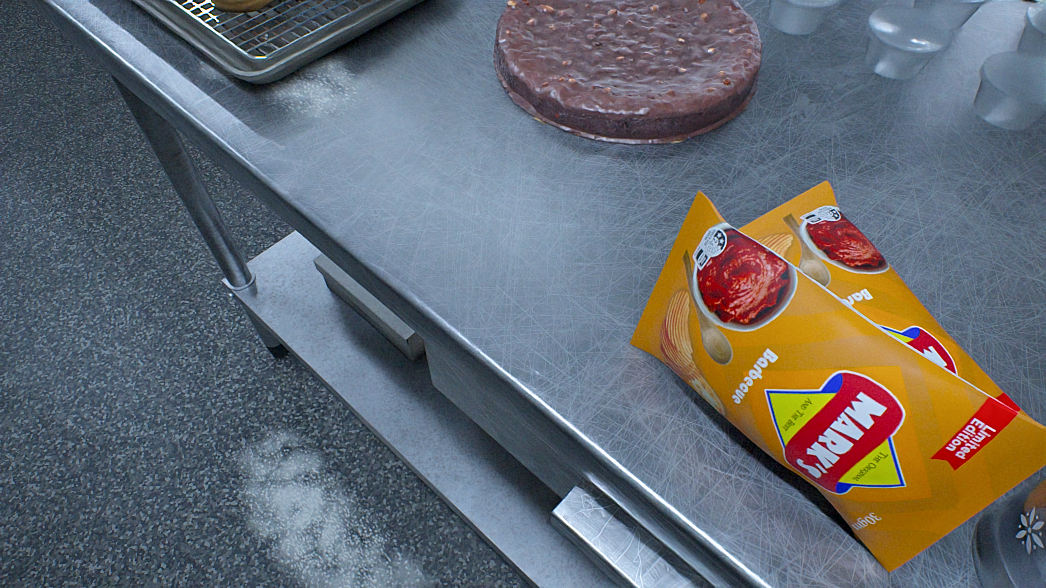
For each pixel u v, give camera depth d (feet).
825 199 1.359
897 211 1.567
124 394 4.411
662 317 1.248
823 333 0.996
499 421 1.692
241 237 5.212
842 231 1.291
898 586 1.083
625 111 1.636
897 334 1.165
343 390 3.521
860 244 1.277
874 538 1.078
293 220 1.636
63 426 4.275
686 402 1.274
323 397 4.406
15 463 4.130
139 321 4.748
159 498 4.007
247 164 1.652
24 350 4.603
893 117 1.765
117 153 5.760
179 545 3.848
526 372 1.310
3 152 5.759
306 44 1.929
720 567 1.127
